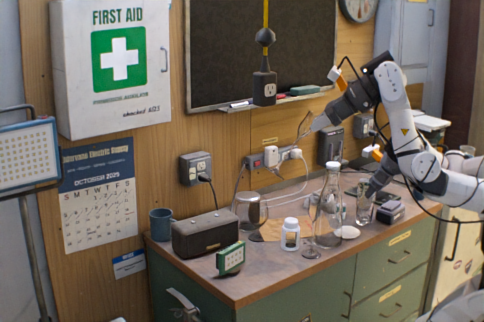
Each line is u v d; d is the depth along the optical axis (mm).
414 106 2766
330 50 2211
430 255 2290
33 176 1325
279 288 1590
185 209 1971
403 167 1340
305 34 2095
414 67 2468
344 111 1402
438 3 2768
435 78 2926
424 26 2435
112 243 1806
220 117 1958
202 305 1657
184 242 1666
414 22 2373
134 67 1543
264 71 1223
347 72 2339
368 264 1898
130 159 1763
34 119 1300
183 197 1950
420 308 2389
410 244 2066
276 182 2239
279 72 2062
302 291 1685
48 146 1331
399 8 2277
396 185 2303
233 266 1612
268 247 1779
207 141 1950
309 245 1790
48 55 1481
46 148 1329
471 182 1296
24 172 1305
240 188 2118
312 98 2240
